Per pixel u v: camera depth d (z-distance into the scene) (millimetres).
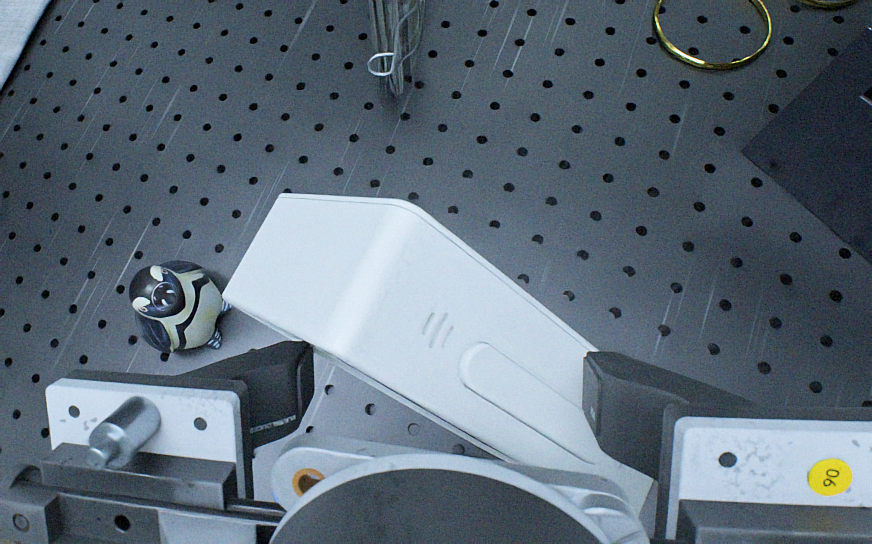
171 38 463
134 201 419
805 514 89
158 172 422
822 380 284
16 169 454
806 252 306
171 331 326
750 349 297
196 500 113
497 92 382
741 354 298
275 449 339
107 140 443
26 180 448
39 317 405
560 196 349
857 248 298
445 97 390
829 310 294
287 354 176
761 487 93
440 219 362
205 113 430
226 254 388
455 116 383
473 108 382
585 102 366
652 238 329
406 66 404
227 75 437
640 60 366
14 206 443
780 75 346
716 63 348
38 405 383
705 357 302
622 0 386
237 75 435
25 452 373
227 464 118
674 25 369
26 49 497
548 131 365
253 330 366
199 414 119
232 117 424
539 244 354
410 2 331
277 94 421
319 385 345
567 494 84
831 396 281
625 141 351
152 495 115
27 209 439
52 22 501
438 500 73
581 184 349
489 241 350
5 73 483
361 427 332
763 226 316
